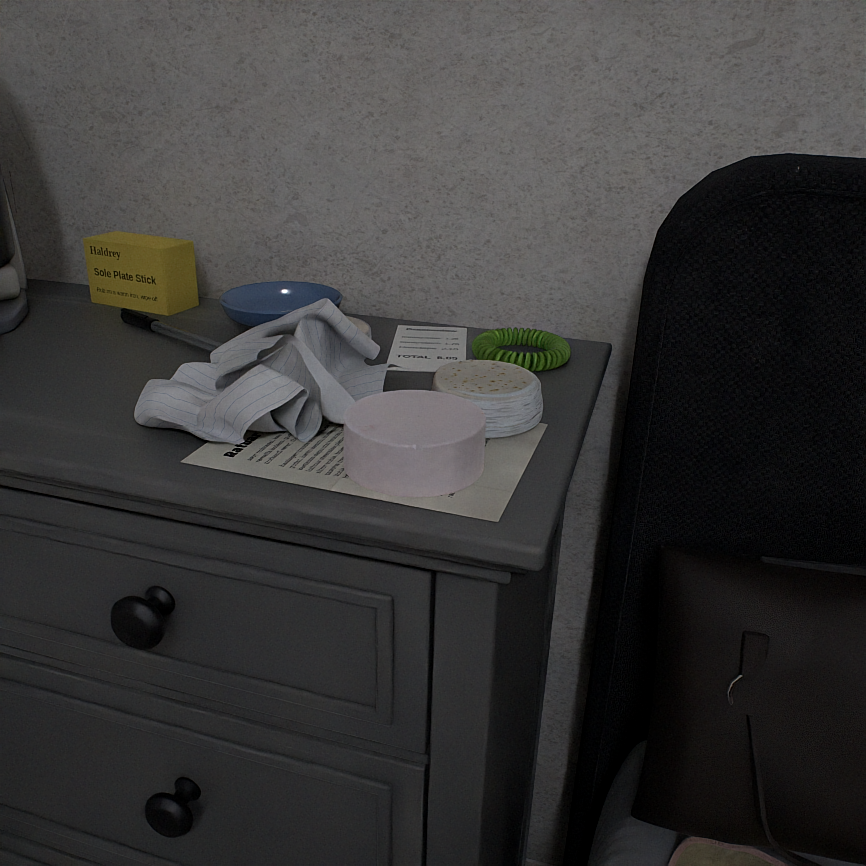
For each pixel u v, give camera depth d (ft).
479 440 1.382
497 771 1.842
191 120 2.319
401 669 1.491
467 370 1.676
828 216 1.649
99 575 1.628
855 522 1.880
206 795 1.809
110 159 2.444
